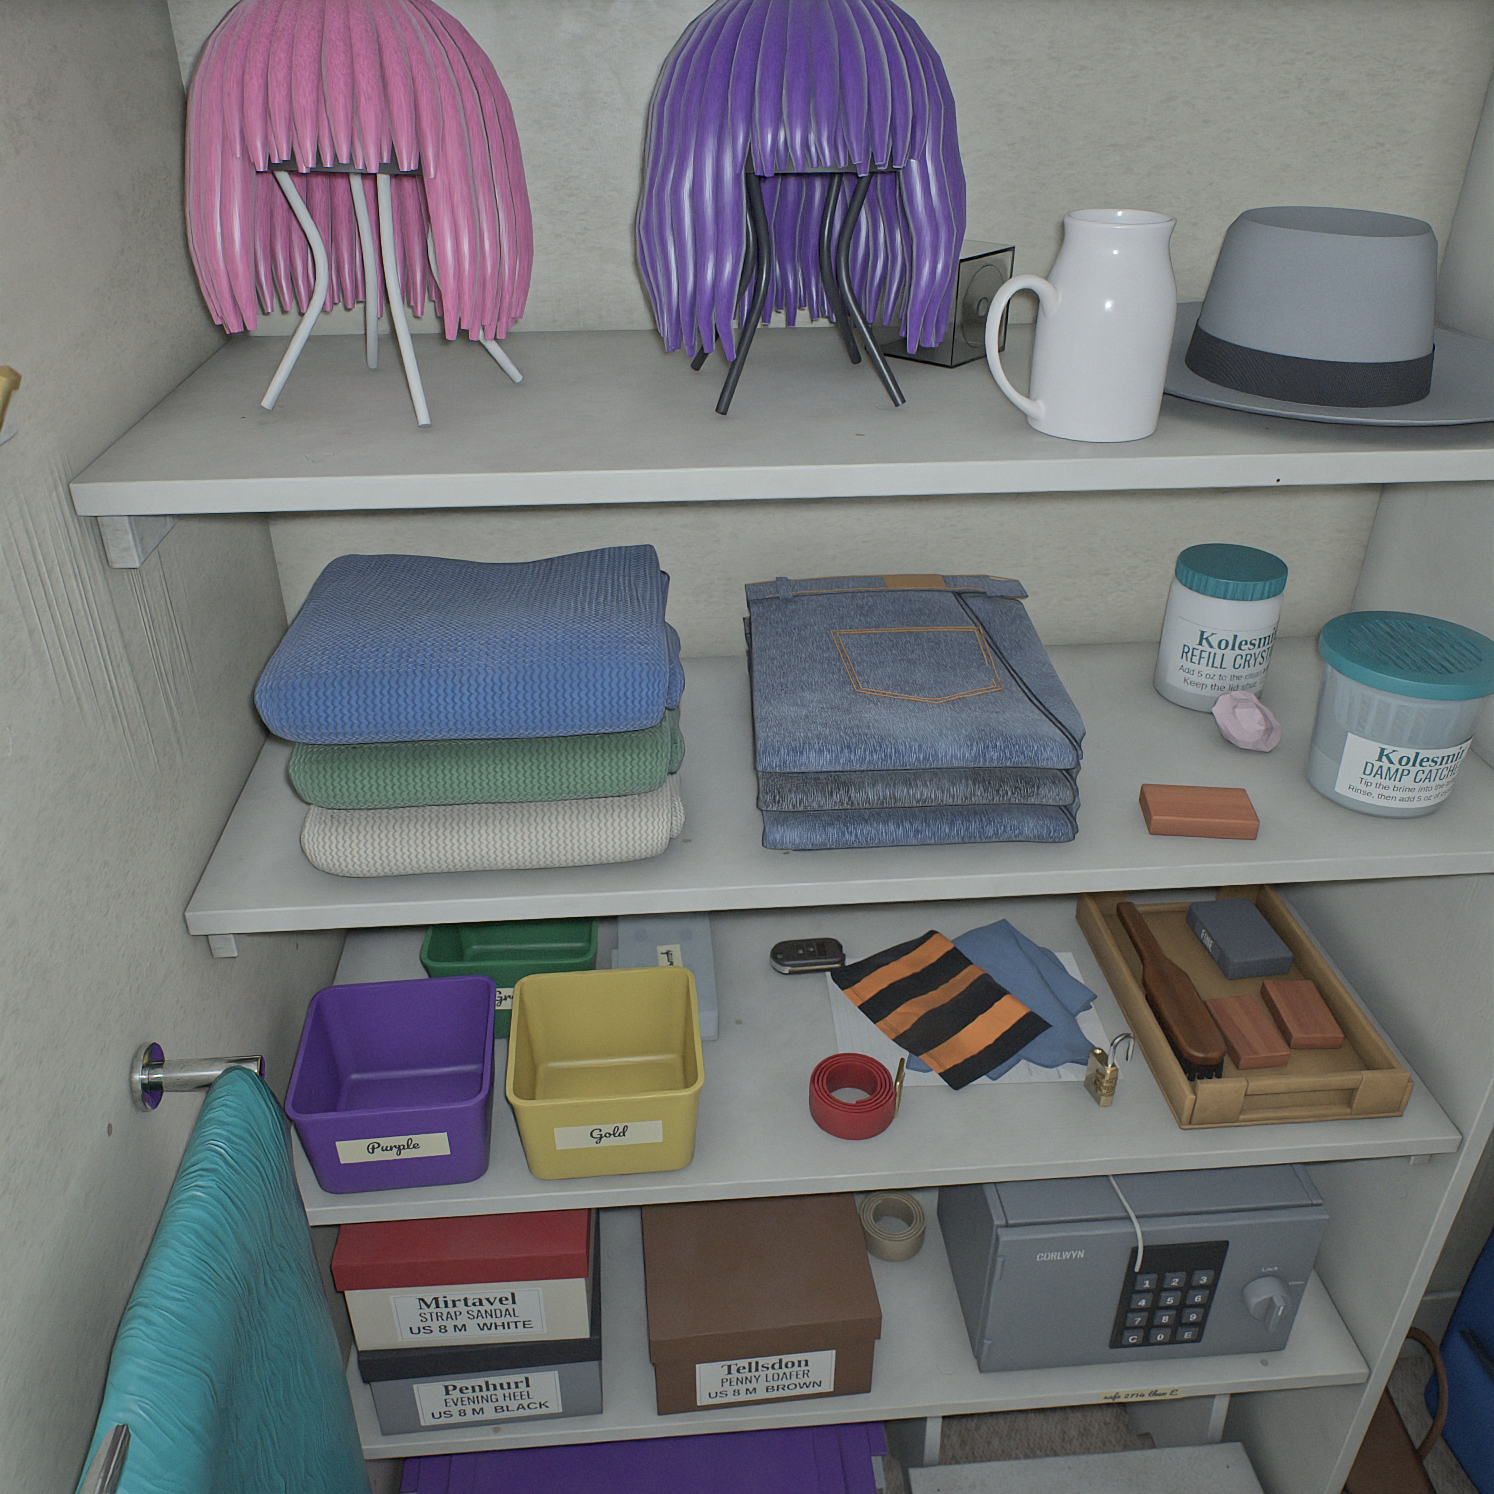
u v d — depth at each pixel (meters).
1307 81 1.006
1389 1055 1.128
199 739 0.925
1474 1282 1.700
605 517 1.140
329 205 0.881
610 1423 1.215
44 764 0.687
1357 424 0.794
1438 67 1.009
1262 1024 1.187
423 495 0.745
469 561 1.060
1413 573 1.142
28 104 0.699
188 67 0.941
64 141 0.742
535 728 0.833
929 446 0.787
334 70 0.689
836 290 0.896
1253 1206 1.187
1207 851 0.941
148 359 0.857
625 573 1.007
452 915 0.895
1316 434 0.809
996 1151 1.086
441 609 0.908
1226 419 0.838
